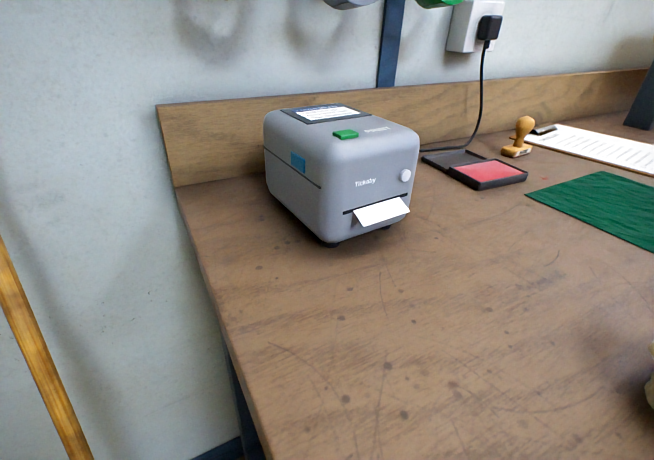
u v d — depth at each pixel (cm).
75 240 51.7
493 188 55.0
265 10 49.2
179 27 45.3
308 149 34.5
